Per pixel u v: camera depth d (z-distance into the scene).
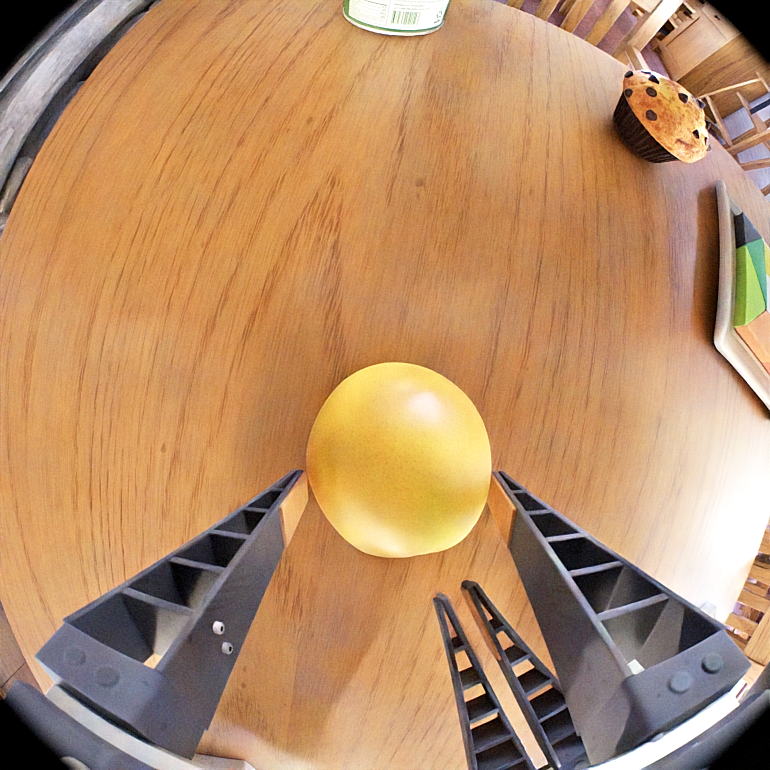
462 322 0.165
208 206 0.150
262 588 0.078
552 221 0.171
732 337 0.183
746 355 0.184
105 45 0.176
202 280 0.150
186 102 0.144
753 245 0.173
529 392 0.170
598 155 0.176
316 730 0.158
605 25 0.292
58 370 0.139
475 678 0.090
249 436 0.154
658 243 0.182
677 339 0.184
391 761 0.165
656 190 0.183
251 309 0.154
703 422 0.189
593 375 0.174
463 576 0.167
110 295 0.144
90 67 0.179
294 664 0.157
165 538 0.149
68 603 0.137
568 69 0.175
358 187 0.158
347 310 0.159
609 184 0.177
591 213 0.175
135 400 0.147
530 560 0.080
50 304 0.137
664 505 0.185
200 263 0.150
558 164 0.172
